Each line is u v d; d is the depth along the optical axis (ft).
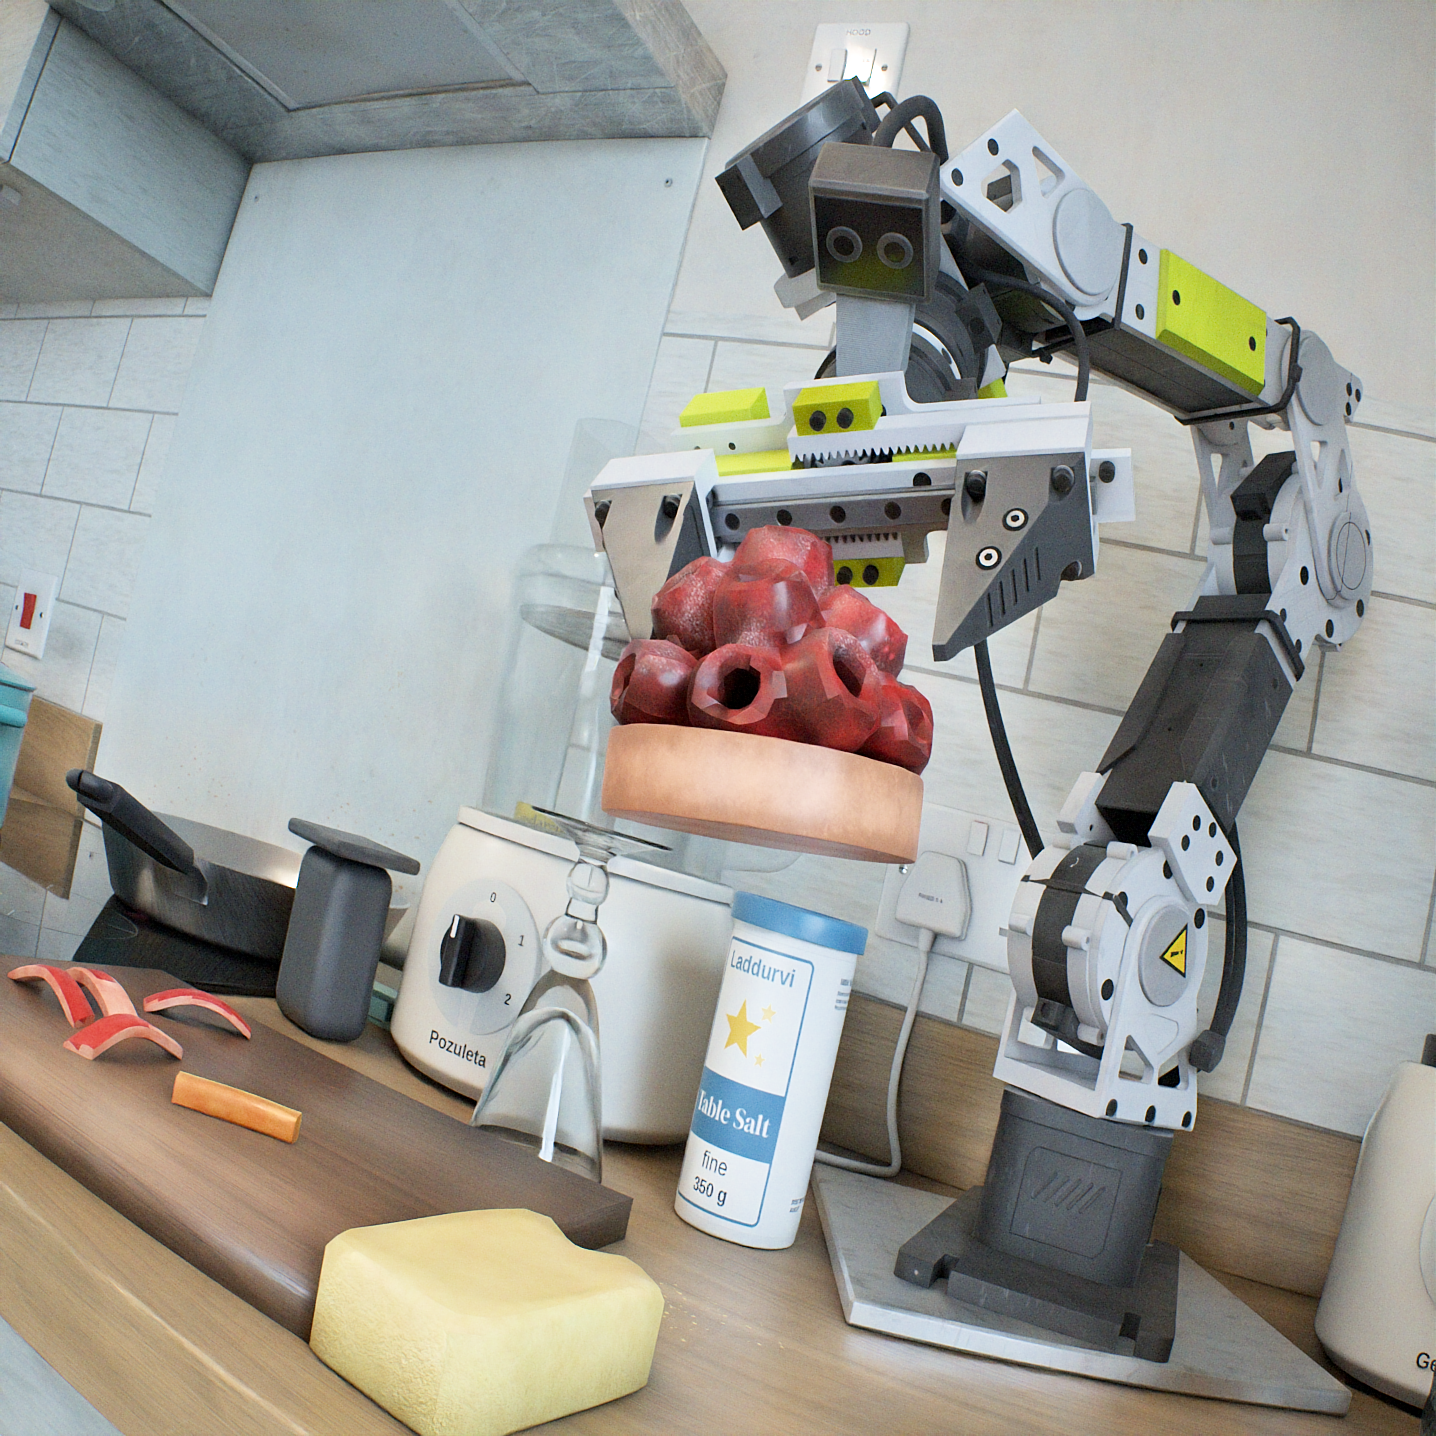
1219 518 2.206
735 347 3.275
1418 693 2.437
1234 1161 2.408
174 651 3.993
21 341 4.826
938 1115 2.689
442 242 3.768
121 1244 1.107
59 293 4.630
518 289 3.601
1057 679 2.784
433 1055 2.164
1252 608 2.056
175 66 3.640
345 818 3.554
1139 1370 1.566
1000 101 3.077
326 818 3.585
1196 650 2.102
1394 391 2.554
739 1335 1.446
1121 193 2.902
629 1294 1.157
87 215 3.703
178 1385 0.970
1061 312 1.688
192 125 3.997
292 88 3.699
